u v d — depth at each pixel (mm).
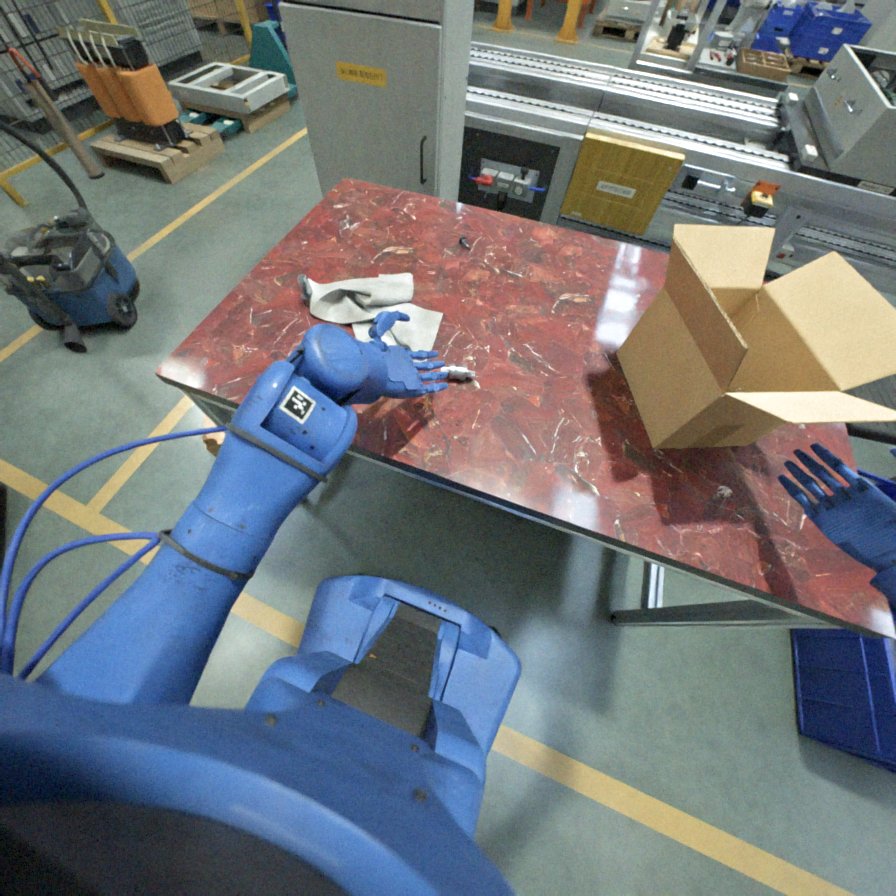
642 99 1585
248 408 282
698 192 1360
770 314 560
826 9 3859
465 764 251
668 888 870
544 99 1752
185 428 1476
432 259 837
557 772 978
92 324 1663
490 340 716
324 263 820
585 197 1496
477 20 4680
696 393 505
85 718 84
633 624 1052
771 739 1023
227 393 637
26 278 1397
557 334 730
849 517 423
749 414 512
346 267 815
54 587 1166
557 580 1230
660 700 1066
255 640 1115
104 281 1593
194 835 76
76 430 1457
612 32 4627
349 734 194
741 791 964
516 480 572
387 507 1339
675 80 1639
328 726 191
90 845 61
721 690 1081
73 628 1111
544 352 705
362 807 107
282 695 238
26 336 1702
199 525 274
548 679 1088
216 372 660
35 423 1468
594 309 771
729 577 507
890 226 1213
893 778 982
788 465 510
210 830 79
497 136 1458
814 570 515
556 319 752
